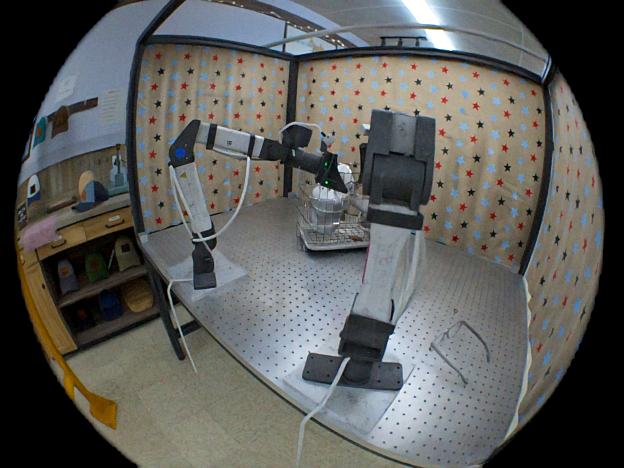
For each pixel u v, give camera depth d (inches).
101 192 40.67
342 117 50.13
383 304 14.62
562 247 17.26
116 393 32.85
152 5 37.15
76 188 43.64
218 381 45.59
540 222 28.28
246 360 19.12
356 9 79.71
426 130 11.75
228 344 20.55
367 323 14.93
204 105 41.18
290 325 23.74
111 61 38.61
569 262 14.06
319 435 35.62
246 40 70.43
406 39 105.99
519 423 7.91
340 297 28.38
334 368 17.88
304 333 22.83
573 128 12.75
